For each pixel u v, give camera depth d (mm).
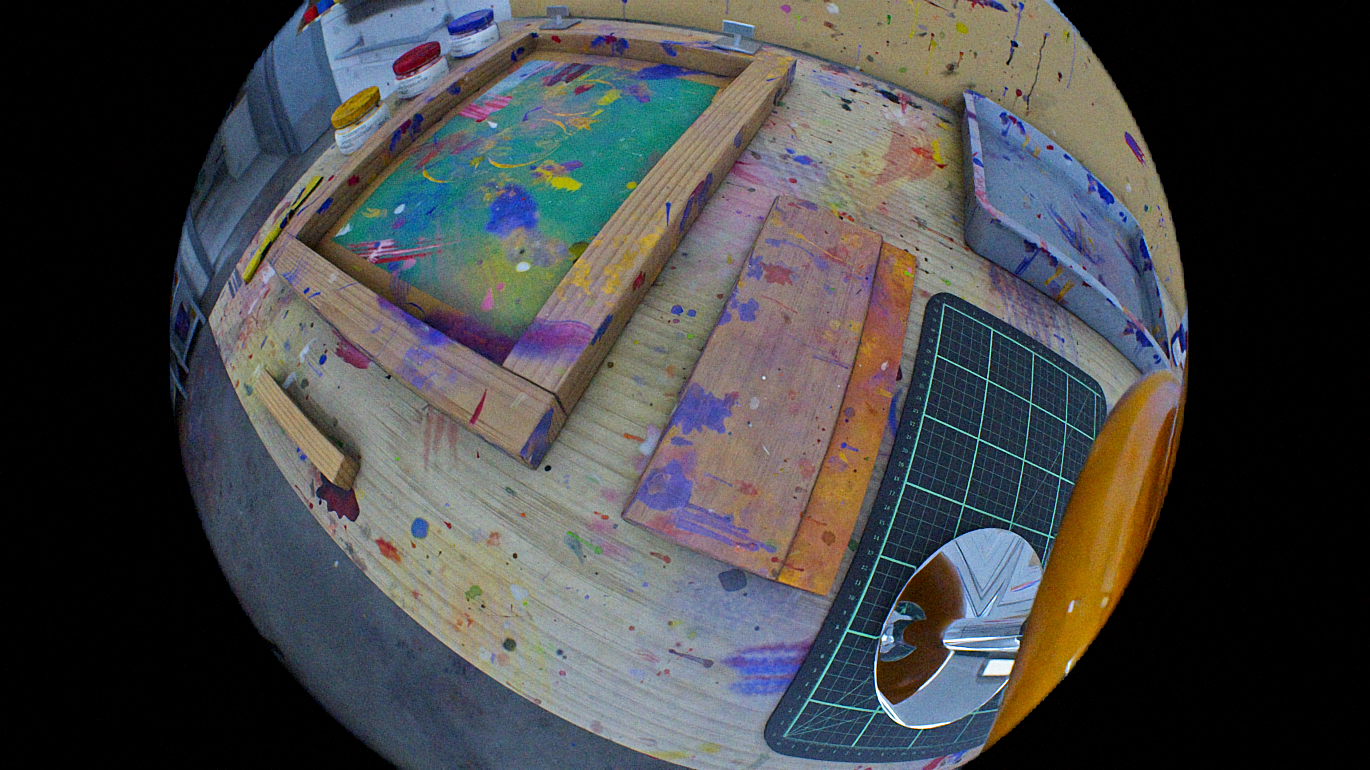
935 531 247
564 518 260
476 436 284
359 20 722
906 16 411
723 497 245
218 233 1797
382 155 411
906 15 410
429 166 419
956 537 236
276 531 943
